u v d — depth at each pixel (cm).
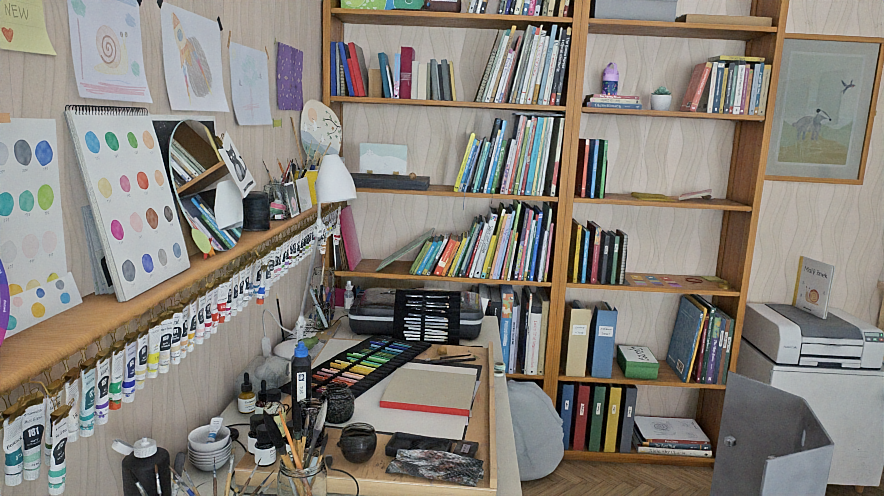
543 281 262.0
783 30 237.0
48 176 89.7
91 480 104.5
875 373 246.5
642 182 279.4
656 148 276.2
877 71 263.9
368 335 217.9
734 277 265.9
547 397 254.7
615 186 280.3
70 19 92.5
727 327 262.5
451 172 281.8
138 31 111.9
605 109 245.9
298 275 232.3
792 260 284.0
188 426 142.2
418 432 143.1
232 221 143.1
